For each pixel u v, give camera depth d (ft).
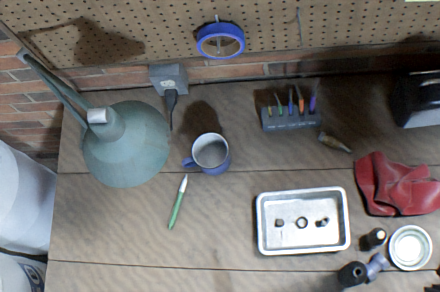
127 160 2.599
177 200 3.917
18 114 5.525
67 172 4.473
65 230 4.296
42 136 6.197
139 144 2.583
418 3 2.506
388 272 3.056
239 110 3.963
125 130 2.568
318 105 3.527
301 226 3.447
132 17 3.201
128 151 2.583
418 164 3.181
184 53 3.567
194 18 3.106
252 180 3.737
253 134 3.848
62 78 4.472
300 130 3.685
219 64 3.835
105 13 3.210
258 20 3.009
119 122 2.498
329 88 3.676
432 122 3.082
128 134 2.571
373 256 3.079
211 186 3.869
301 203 3.501
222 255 3.653
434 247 2.951
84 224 4.239
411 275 2.970
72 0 3.101
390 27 2.797
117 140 2.568
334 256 3.274
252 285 3.477
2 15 3.376
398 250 3.047
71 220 4.303
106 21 3.291
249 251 3.571
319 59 3.512
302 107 3.479
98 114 2.415
